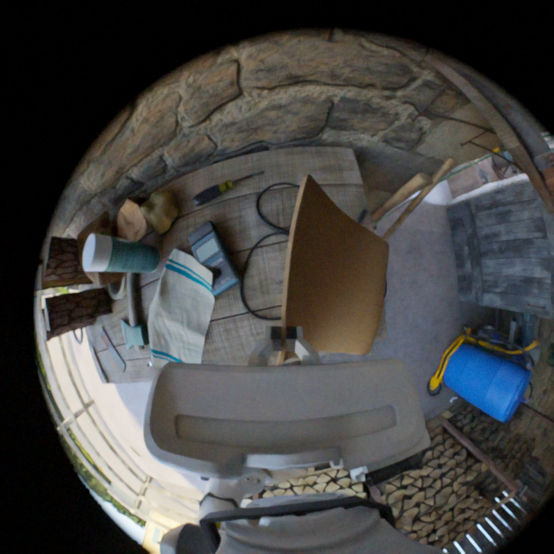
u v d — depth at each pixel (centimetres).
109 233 15.1
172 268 25.3
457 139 18.2
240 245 28.7
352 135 26.3
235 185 25.6
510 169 139.6
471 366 110.3
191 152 17.5
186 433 6.2
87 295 13.0
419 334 136.4
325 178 28.9
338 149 27.6
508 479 41.0
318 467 145.2
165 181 21.6
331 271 21.3
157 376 7.5
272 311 32.3
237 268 29.4
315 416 8.8
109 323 22.4
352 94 12.5
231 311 30.6
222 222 26.9
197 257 24.9
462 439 118.7
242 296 30.3
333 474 128.4
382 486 111.8
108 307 20.9
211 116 11.0
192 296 28.1
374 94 11.9
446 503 62.5
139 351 26.6
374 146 29.0
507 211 59.6
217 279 26.7
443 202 118.7
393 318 128.0
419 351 140.1
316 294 20.9
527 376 63.4
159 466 110.2
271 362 34.1
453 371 127.5
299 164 27.1
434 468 104.6
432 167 35.0
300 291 16.7
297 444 7.6
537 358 79.9
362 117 19.0
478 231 94.3
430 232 121.4
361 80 8.2
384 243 26.3
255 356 11.8
